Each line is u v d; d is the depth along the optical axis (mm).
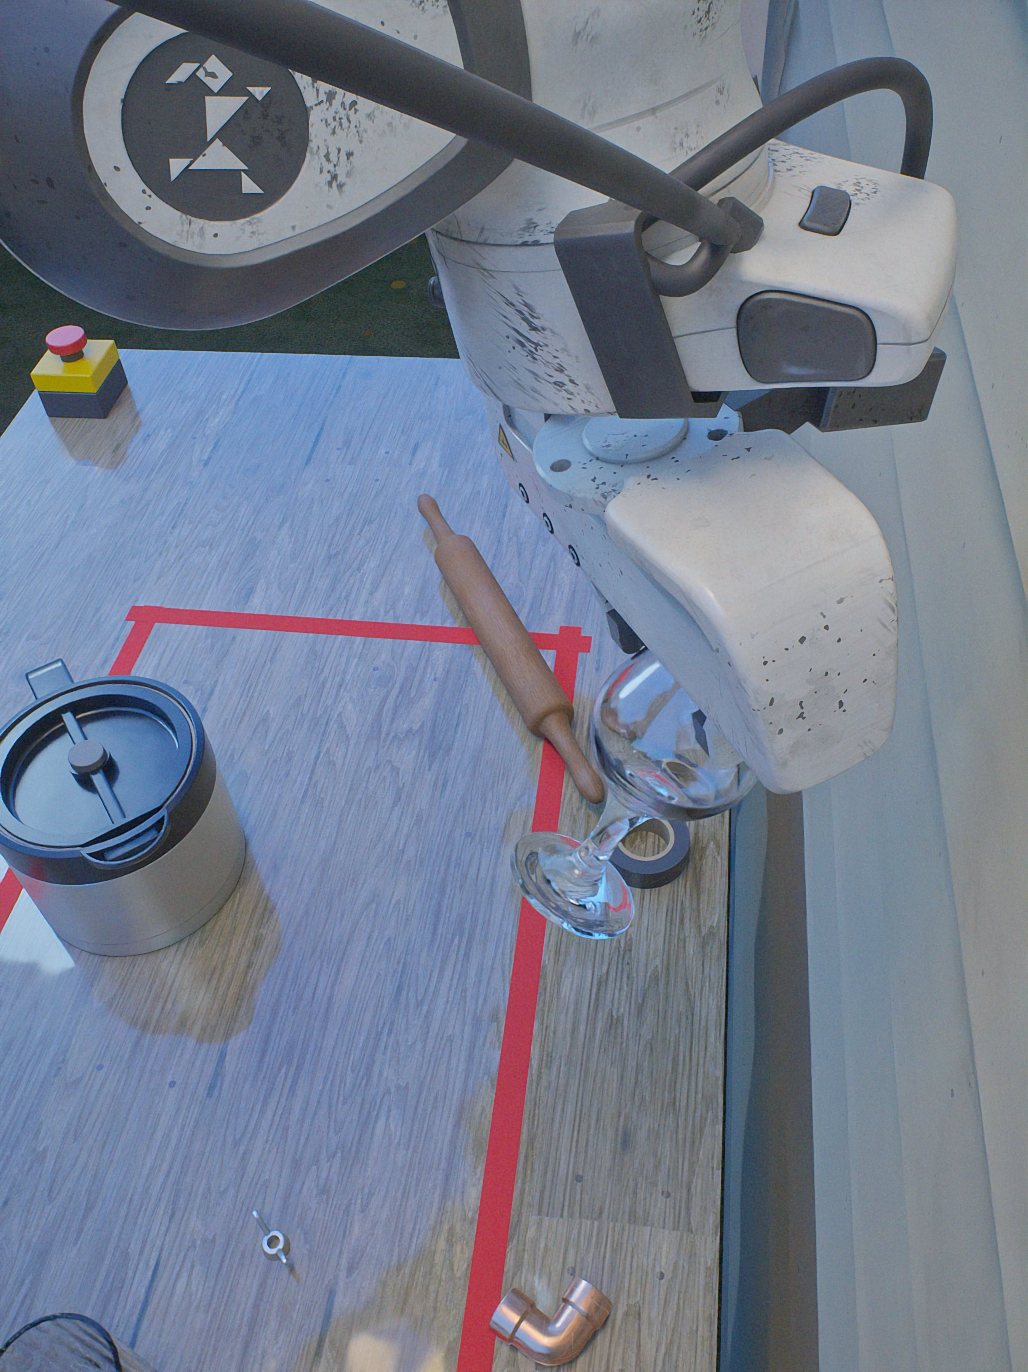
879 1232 518
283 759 891
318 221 218
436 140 217
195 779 728
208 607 1011
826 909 750
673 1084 703
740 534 287
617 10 225
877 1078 555
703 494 301
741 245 261
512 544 1046
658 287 250
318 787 871
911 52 623
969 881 407
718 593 277
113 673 962
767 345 269
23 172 204
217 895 792
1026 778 370
